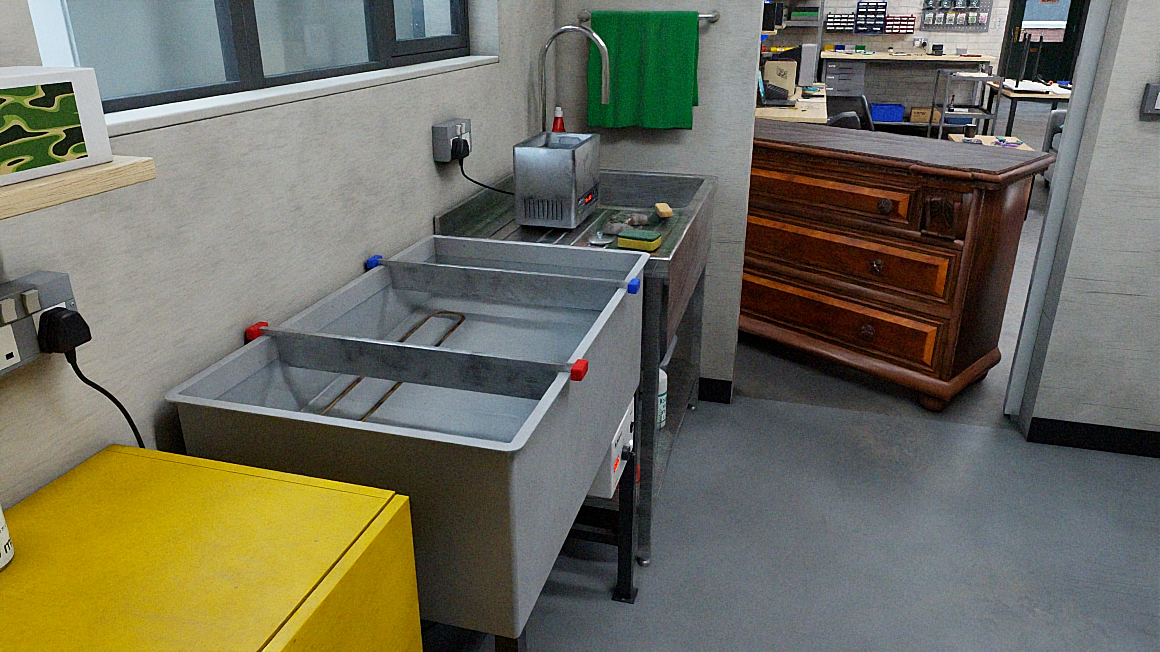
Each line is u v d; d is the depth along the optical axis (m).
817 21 9.176
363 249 1.704
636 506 2.164
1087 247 2.592
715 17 2.644
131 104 1.194
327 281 1.584
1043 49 12.940
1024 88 6.711
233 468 1.046
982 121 9.323
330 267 1.589
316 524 0.935
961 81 9.236
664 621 2.033
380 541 0.930
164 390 1.193
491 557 1.100
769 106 5.699
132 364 1.130
